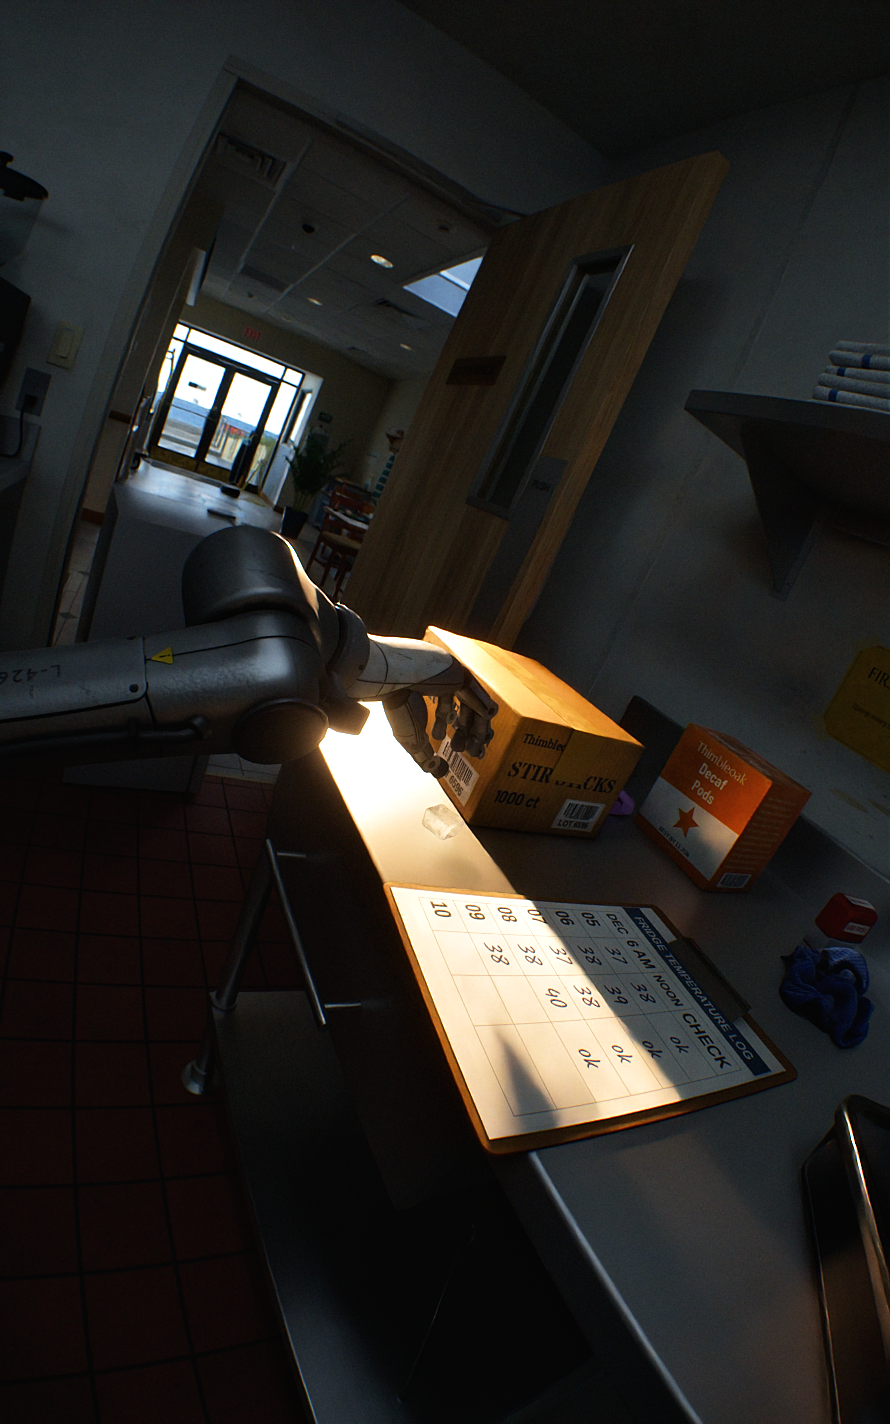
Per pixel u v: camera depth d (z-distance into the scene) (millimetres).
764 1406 174
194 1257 743
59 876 1349
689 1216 273
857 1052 482
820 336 947
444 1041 337
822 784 845
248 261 5138
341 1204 735
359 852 514
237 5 1024
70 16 886
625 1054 378
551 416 1159
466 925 449
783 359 1013
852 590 855
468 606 1283
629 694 1212
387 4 1149
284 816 715
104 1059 995
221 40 1060
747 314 1097
